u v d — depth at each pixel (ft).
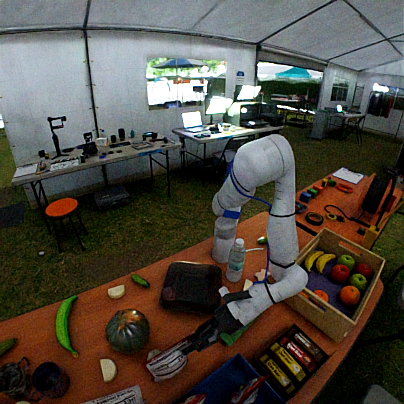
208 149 12.804
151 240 6.911
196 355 1.874
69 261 5.907
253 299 1.560
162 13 7.556
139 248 6.570
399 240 6.169
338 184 5.048
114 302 2.420
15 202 8.880
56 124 7.878
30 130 7.402
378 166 12.550
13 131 7.050
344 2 7.801
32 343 1.841
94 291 2.546
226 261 3.003
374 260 2.424
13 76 6.363
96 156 7.163
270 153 1.273
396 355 3.124
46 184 8.497
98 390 1.531
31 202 8.366
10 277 5.184
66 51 7.033
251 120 11.550
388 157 14.295
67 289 5.046
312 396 1.425
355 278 2.301
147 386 1.599
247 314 1.520
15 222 7.509
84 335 2.009
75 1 5.701
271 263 1.699
